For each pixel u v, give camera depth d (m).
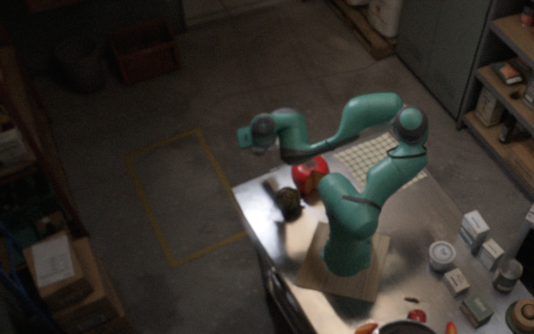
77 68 2.834
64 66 2.805
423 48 3.648
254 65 3.570
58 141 2.774
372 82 3.789
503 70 3.274
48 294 1.791
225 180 2.985
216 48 3.564
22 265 2.057
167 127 3.069
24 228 2.147
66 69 2.825
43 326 2.202
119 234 2.595
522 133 3.678
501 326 1.966
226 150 3.105
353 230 1.601
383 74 3.869
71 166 2.715
